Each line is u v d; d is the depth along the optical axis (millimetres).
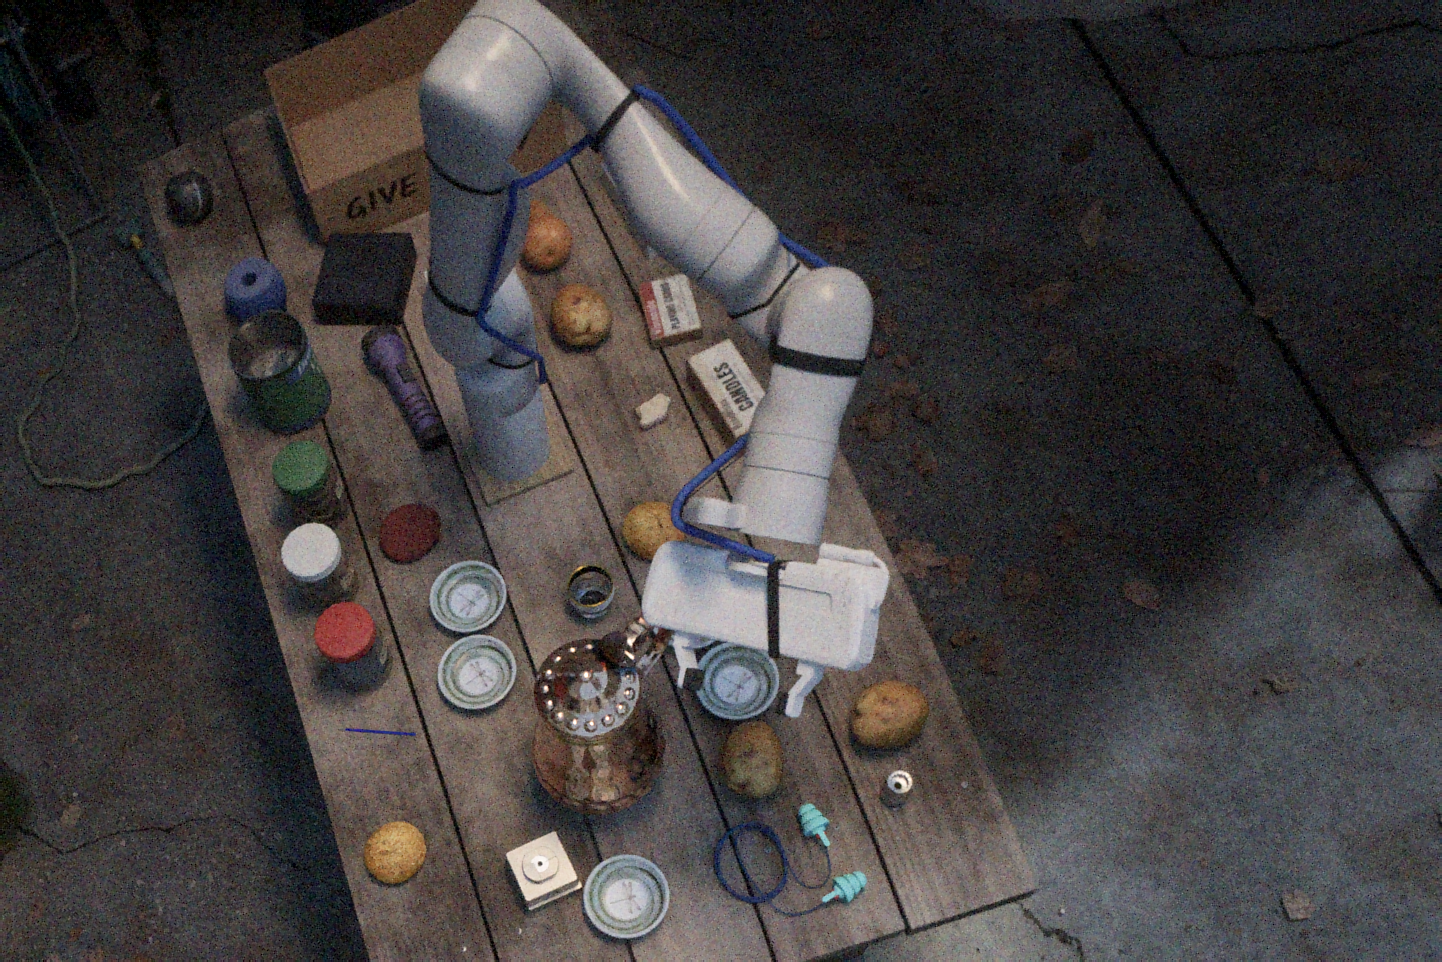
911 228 2239
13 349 2968
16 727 2743
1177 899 1881
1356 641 1850
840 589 928
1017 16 2238
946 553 2113
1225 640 1920
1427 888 1757
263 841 2484
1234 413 1976
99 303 2902
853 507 1422
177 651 2636
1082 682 1992
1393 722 1812
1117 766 1949
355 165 1765
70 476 2827
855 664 935
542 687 1256
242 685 2566
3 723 2757
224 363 1780
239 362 1659
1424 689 1806
